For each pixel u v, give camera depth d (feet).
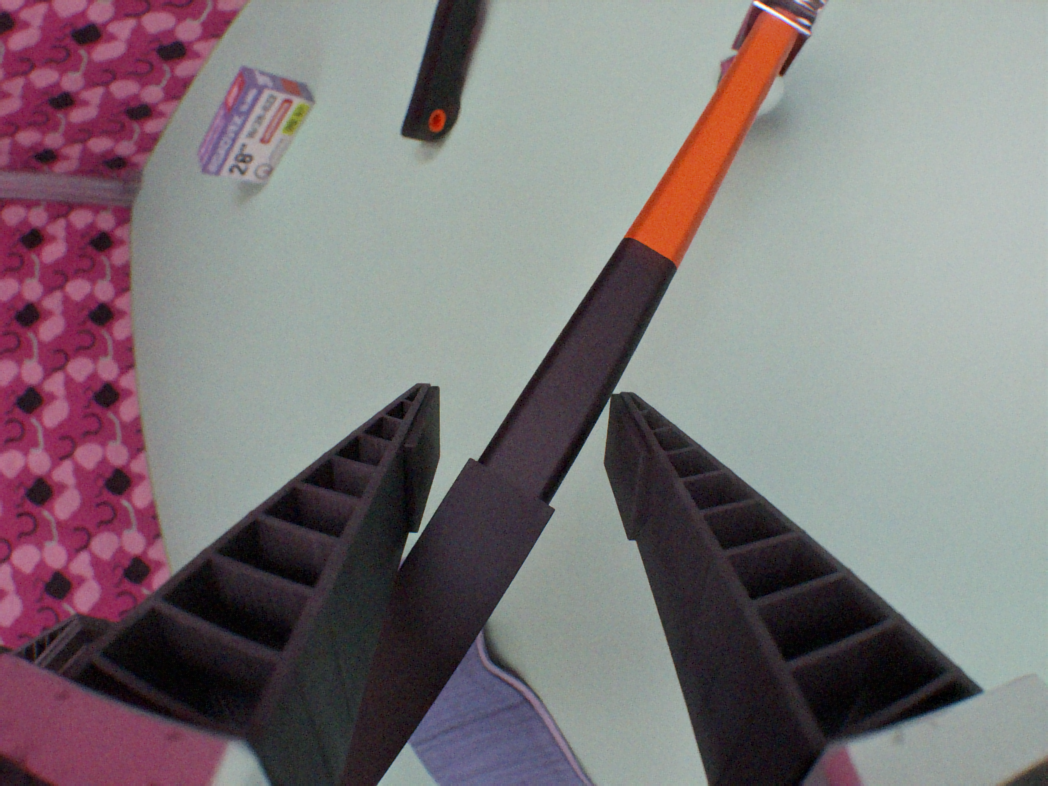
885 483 0.711
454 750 1.224
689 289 0.890
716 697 0.172
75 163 2.381
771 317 0.811
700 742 0.178
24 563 1.912
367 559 0.219
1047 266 0.528
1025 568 0.558
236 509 1.932
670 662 0.933
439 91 1.094
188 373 2.174
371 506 0.226
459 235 1.180
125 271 2.812
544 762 1.101
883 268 0.697
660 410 0.934
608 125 0.955
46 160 2.208
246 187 1.798
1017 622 0.557
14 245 2.187
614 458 0.372
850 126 0.699
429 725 1.253
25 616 1.817
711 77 0.828
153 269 2.520
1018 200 0.545
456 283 1.191
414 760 1.408
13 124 1.798
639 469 0.301
